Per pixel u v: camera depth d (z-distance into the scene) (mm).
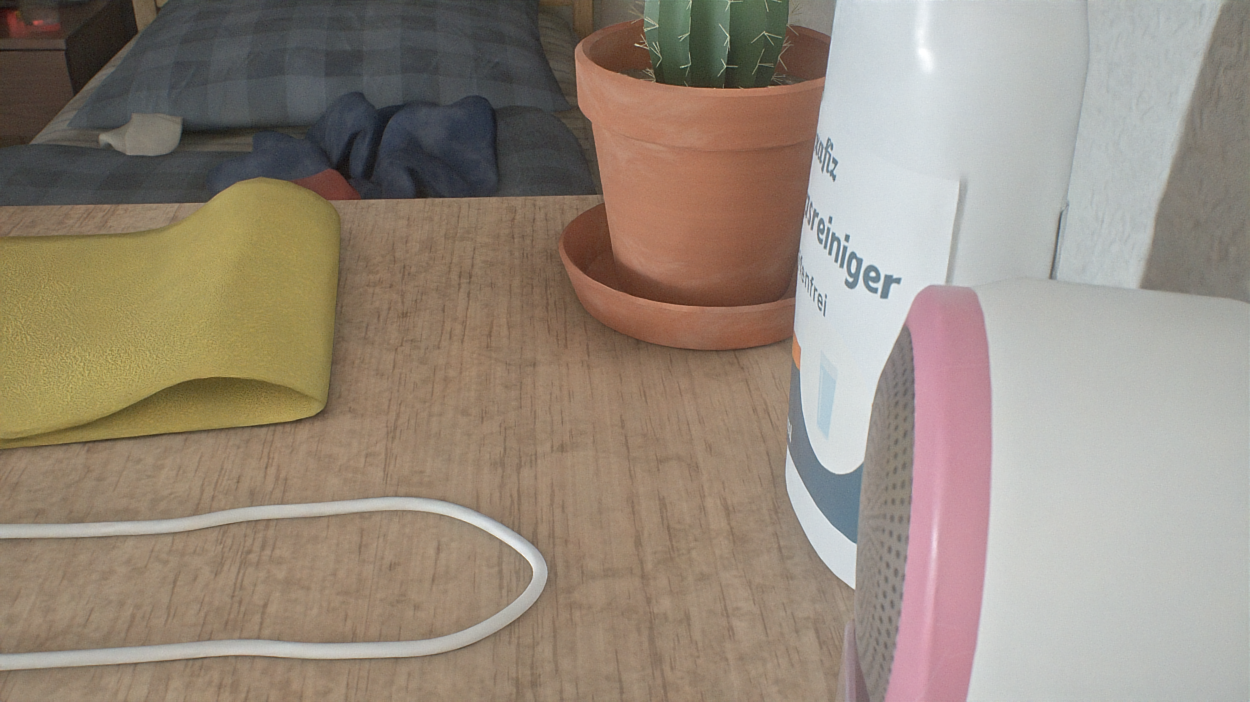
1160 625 132
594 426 387
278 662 294
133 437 378
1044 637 133
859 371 288
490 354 427
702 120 388
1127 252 389
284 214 468
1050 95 249
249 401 392
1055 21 245
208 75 1834
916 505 141
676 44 409
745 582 322
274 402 392
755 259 429
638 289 447
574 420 390
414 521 342
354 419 388
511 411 394
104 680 288
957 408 140
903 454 147
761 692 287
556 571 324
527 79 1894
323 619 307
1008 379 141
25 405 380
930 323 152
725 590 319
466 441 378
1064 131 255
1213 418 136
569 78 2142
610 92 399
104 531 333
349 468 365
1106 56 399
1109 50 397
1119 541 132
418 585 319
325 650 293
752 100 385
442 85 1858
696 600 315
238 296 409
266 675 290
